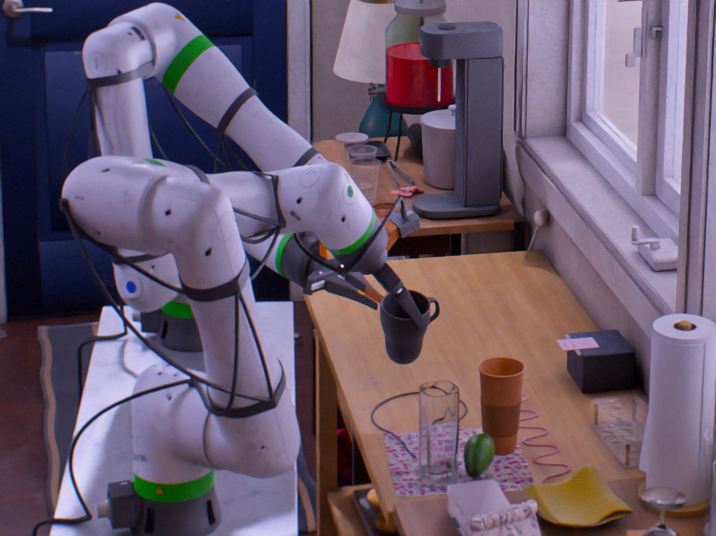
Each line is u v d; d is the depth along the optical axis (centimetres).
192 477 309.6
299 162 370.5
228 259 281.7
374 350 392.8
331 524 447.6
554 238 441.4
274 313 405.8
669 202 399.8
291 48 612.7
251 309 289.3
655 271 378.2
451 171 479.9
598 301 407.3
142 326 389.4
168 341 385.6
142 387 308.7
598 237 403.4
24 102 594.6
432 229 454.4
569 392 375.5
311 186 318.8
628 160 427.3
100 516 311.0
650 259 380.1
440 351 393.3
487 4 499.8
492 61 455.0
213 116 373.6
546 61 461.2
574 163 445.3
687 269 344.7
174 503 309.3
